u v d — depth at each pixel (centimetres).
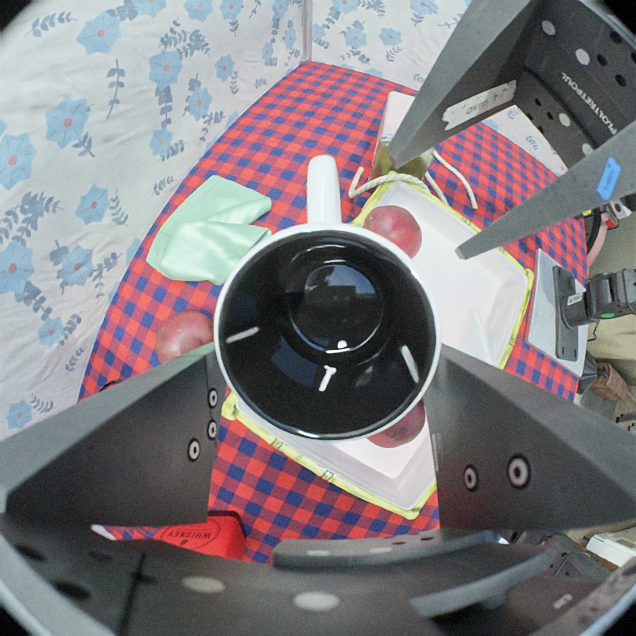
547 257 36.7
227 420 32.5
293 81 45.3
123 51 13.1
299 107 43.1
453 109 6.7
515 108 35.4
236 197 38.0
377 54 40.0
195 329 28.8
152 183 32.7
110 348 33.8
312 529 29.8
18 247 15.0
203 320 30.0
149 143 27.4
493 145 43.4
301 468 31.6
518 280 29.5
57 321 24.6
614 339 84.2
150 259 36.2
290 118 42.3
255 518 29.9
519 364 34.5
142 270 36.1
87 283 28.6
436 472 7.4
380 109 43.6
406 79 44.2
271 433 24.1
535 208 5.5
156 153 29.9
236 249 34.9
